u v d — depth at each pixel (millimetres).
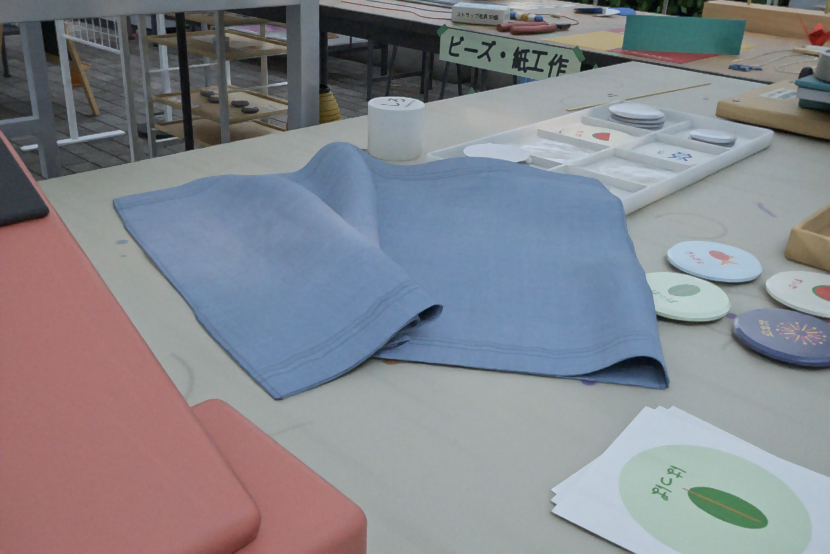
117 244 509
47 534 157
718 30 1303
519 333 422
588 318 432
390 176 648
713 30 1303
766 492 315
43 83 2547
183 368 381
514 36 1401
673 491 313
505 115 870
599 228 553
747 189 672
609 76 1103
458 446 336
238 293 448
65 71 3002
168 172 643
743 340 421
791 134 851
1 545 152
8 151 223
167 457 176
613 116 834
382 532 288
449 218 571
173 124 2840
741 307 468
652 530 293
